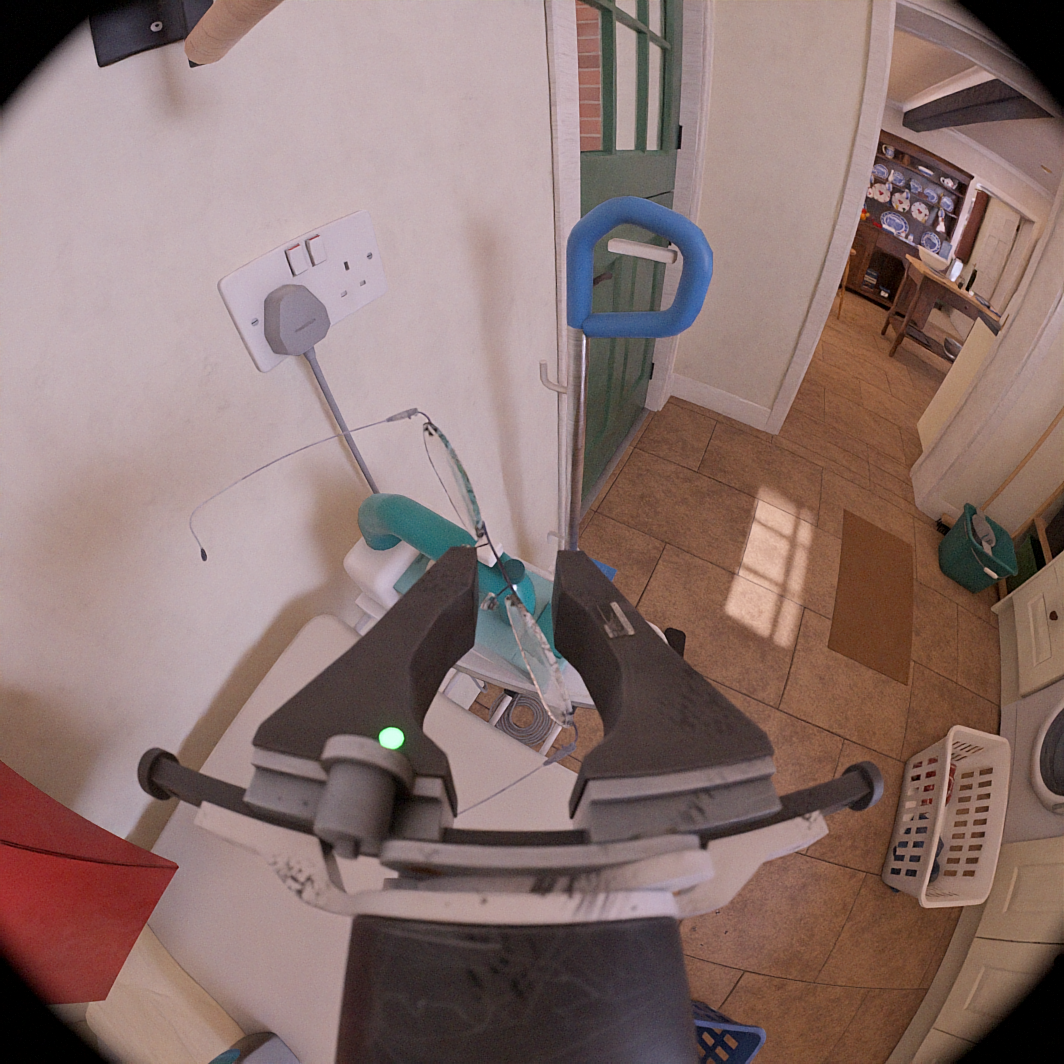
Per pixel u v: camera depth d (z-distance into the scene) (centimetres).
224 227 17.0
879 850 69.2
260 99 12.4
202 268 17.4
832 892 65.8
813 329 123.6
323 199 22.0
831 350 225.0
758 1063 32.2
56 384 11.6
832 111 56.8
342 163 21.2
